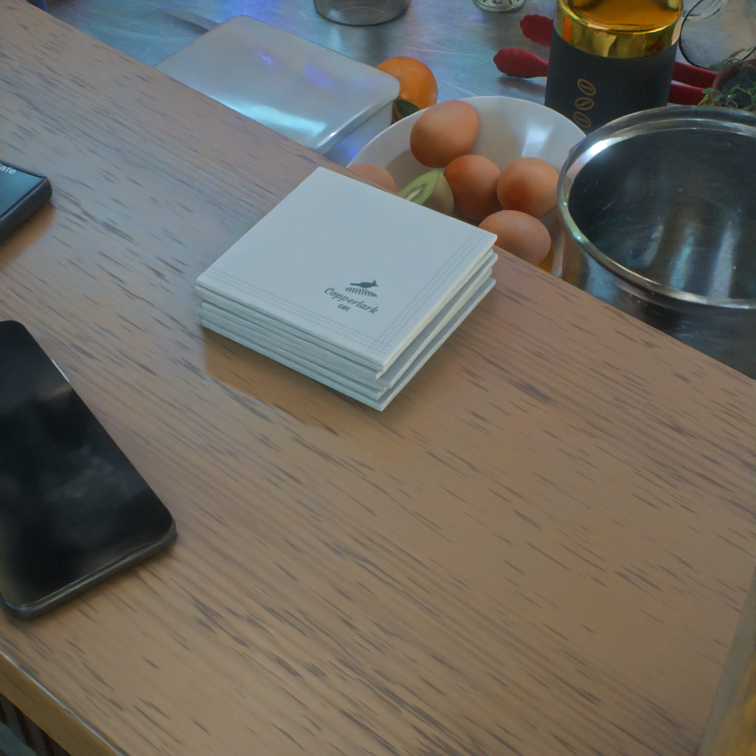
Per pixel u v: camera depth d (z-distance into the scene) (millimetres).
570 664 496
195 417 582
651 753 471
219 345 614
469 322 625
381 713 481
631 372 603
